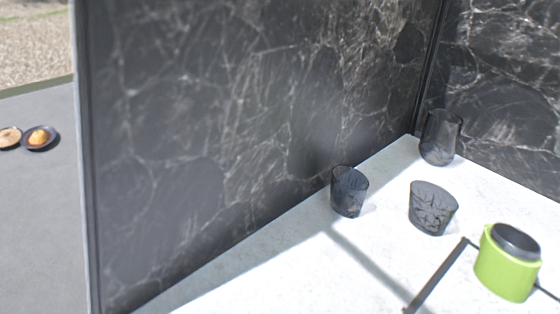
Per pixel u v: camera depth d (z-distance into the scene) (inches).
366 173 35.38
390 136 39.49
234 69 22.32
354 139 34.55
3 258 57.83
